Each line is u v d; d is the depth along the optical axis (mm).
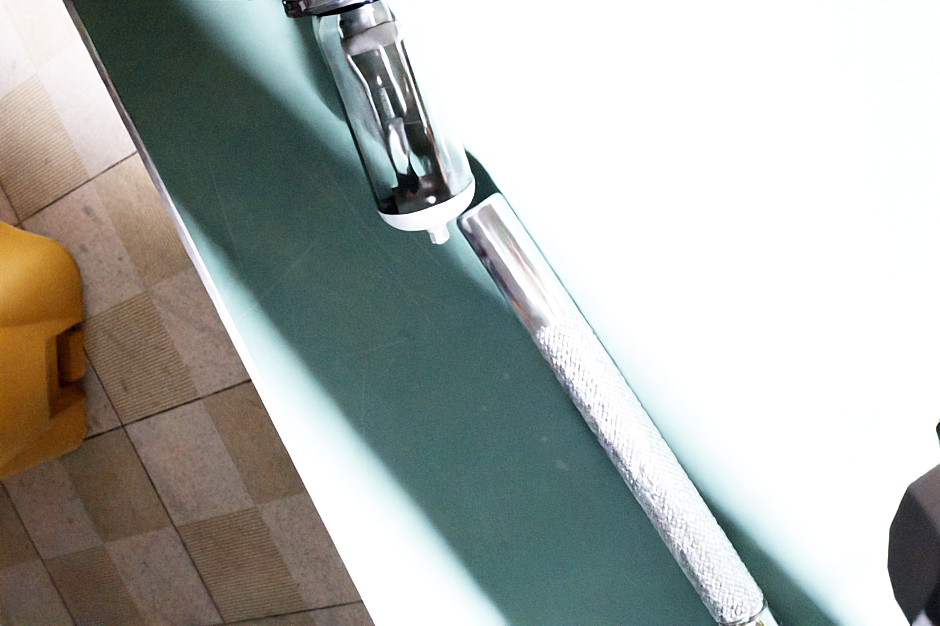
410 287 208
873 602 175
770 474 179
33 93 1352
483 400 206
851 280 163
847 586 177
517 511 210
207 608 1464
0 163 1424
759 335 173
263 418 1302
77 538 1576
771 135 163
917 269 157
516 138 187
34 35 1321
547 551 208
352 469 229
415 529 225
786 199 165
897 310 160
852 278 163
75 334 1420
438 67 191
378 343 216
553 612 212
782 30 158
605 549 201
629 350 187
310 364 227
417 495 222
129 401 1424
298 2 168
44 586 1659
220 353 1309
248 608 1419
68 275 1372
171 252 1304
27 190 1411
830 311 166
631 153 176
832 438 172
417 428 217
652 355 185
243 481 1353
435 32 189
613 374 183
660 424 188
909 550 67
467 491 215
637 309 184
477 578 220
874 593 175
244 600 1418
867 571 174
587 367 182
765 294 171
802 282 167
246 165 221
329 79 204
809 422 173
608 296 186
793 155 162
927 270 156
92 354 1436
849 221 161
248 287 230
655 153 174
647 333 184
